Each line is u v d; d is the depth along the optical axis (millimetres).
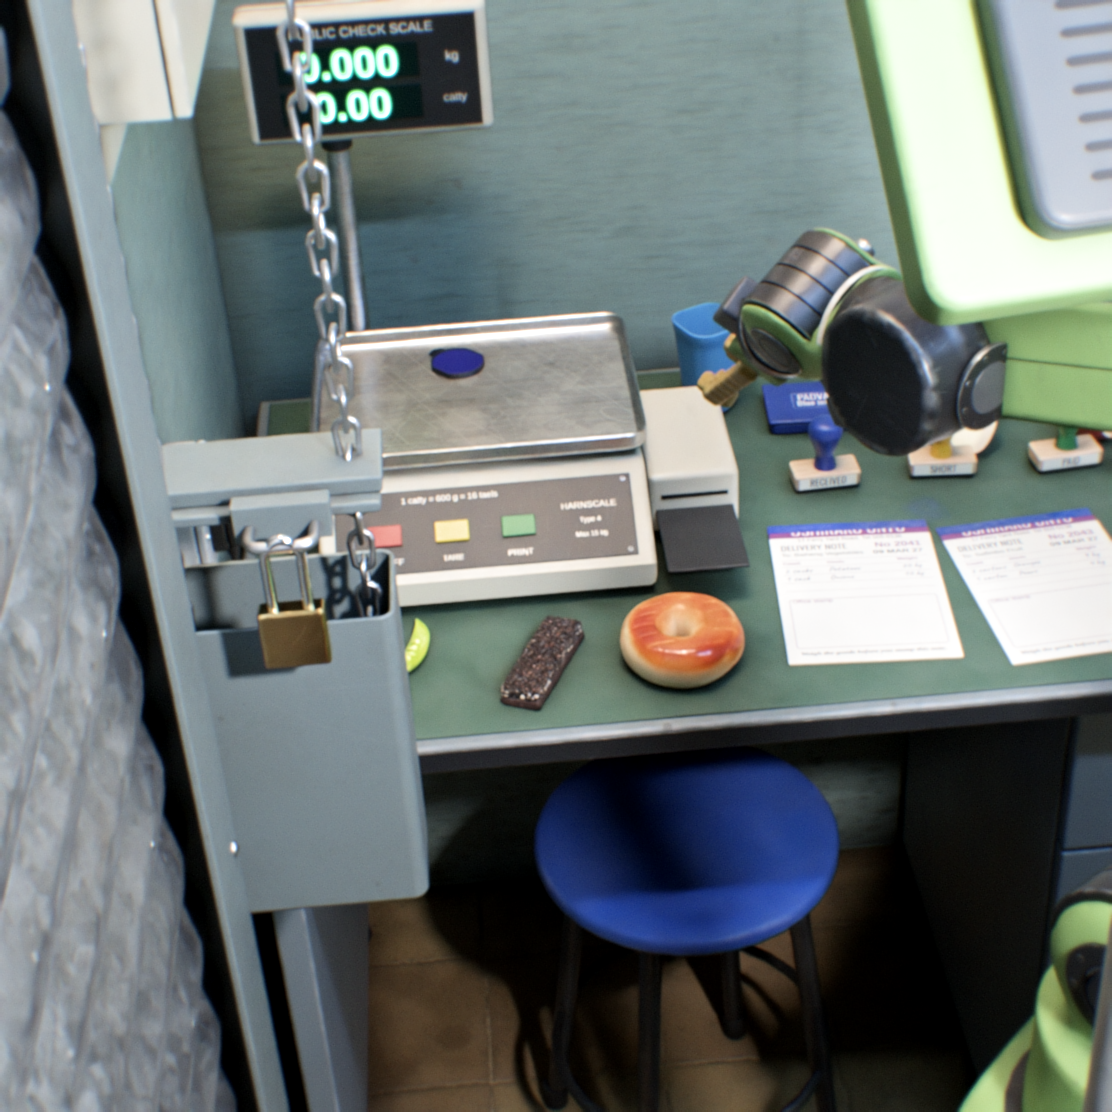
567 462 1828
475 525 1793
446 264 2067
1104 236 817
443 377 1942
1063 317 1170
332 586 1354
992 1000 2109
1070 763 1747
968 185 811
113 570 1113
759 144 2018
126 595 1187
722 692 1678
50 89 946
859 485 1928
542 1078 2298
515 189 2025
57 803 941
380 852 1392
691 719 1654
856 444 1989
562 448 1813
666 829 1955
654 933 1846
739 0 1931
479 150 1999
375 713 1322
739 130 2008
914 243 811
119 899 1086
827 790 2523
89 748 1020
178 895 1231
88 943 976
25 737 879
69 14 992
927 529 1857
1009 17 804
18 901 870
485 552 1781
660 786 2007
